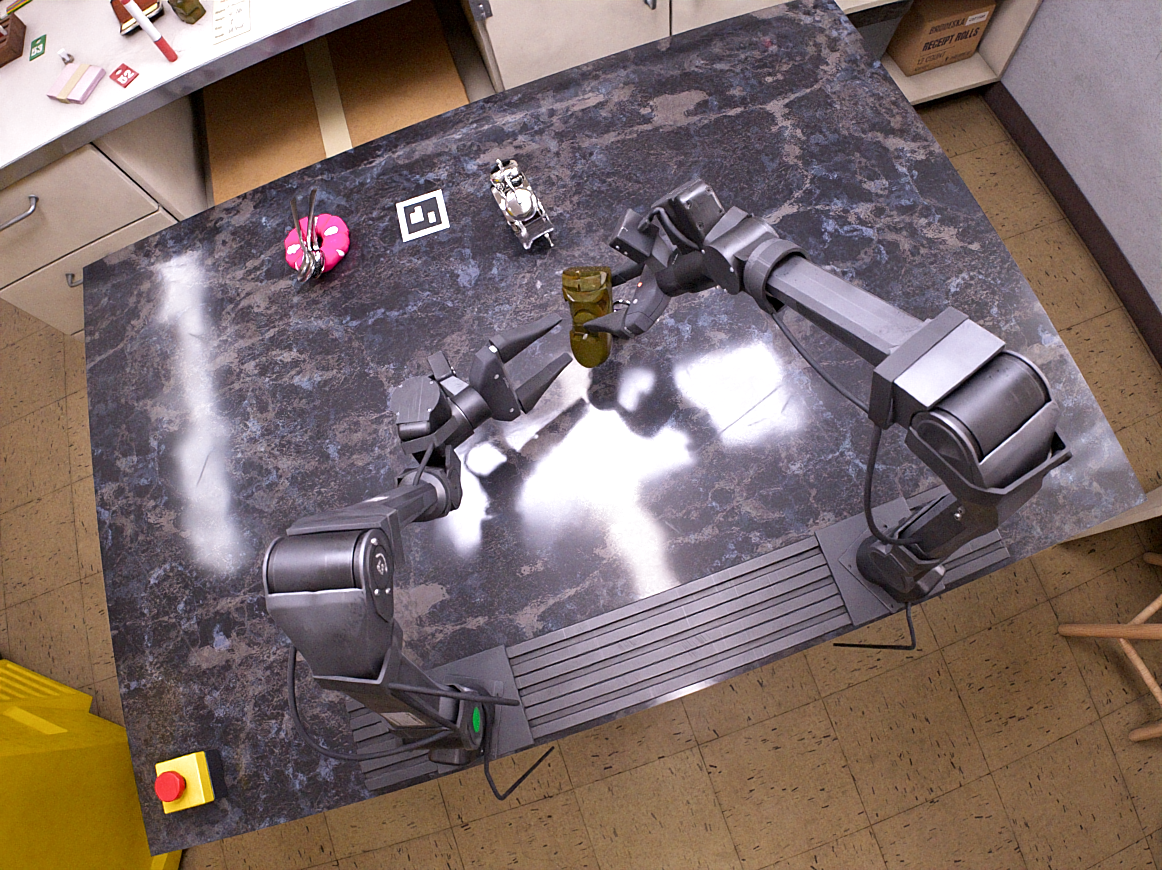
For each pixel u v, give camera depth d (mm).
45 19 1109
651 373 960
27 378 1973
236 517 968
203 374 1046
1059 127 1633
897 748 1415
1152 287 1526
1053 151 1691
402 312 1035
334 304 1054
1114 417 1563
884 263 970
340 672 493
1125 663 1397
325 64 1435
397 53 1418
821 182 1022
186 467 1001
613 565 889
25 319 2046
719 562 874
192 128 1464
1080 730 1371
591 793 1462
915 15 1623
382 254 1071
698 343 966
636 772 1465
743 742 1458
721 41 1127
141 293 1111
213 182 1372
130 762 1330
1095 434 862
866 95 1062
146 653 922
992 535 805
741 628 809
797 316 961
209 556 955
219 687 897
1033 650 1436
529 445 949
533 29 1174
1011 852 1317
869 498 536
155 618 936
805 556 832
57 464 1865
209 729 881
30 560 1785
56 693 1402
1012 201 1766
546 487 929
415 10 1455
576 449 940
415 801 1495
